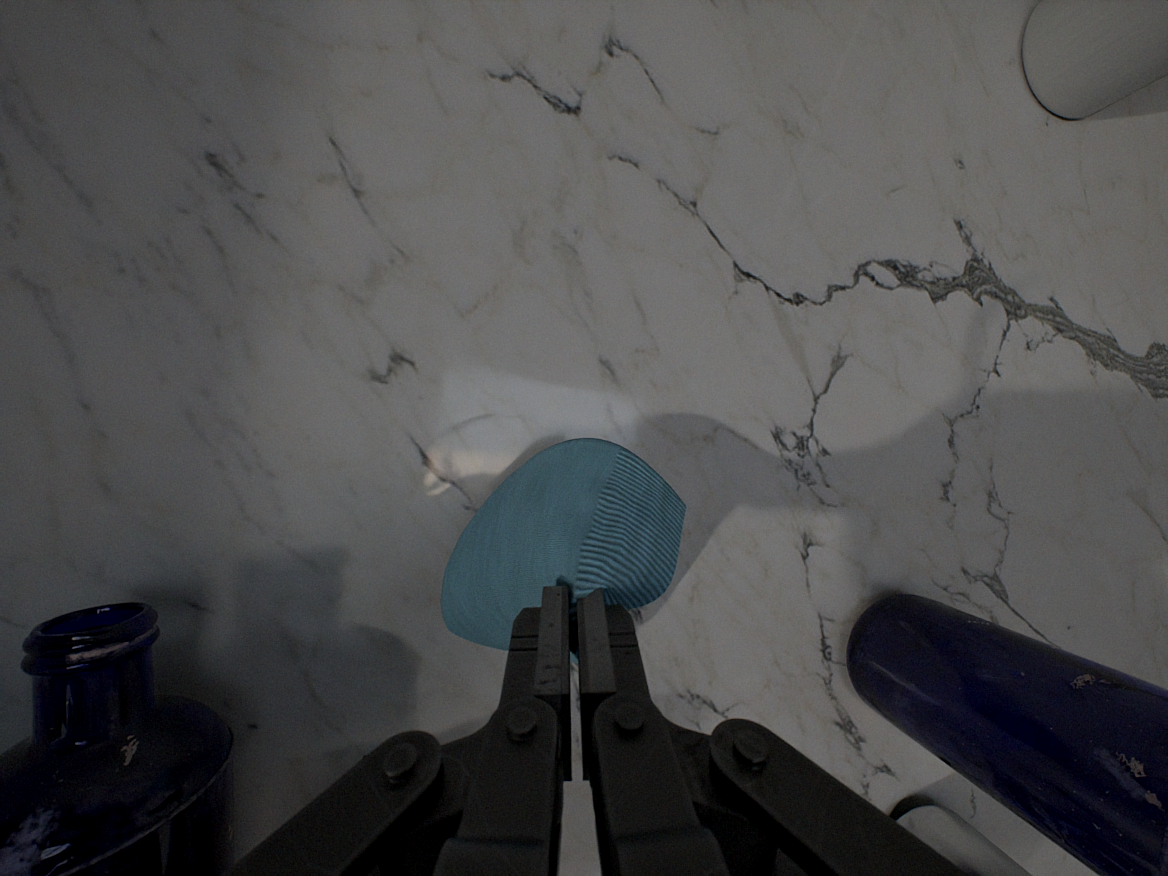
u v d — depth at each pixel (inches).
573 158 7.90
